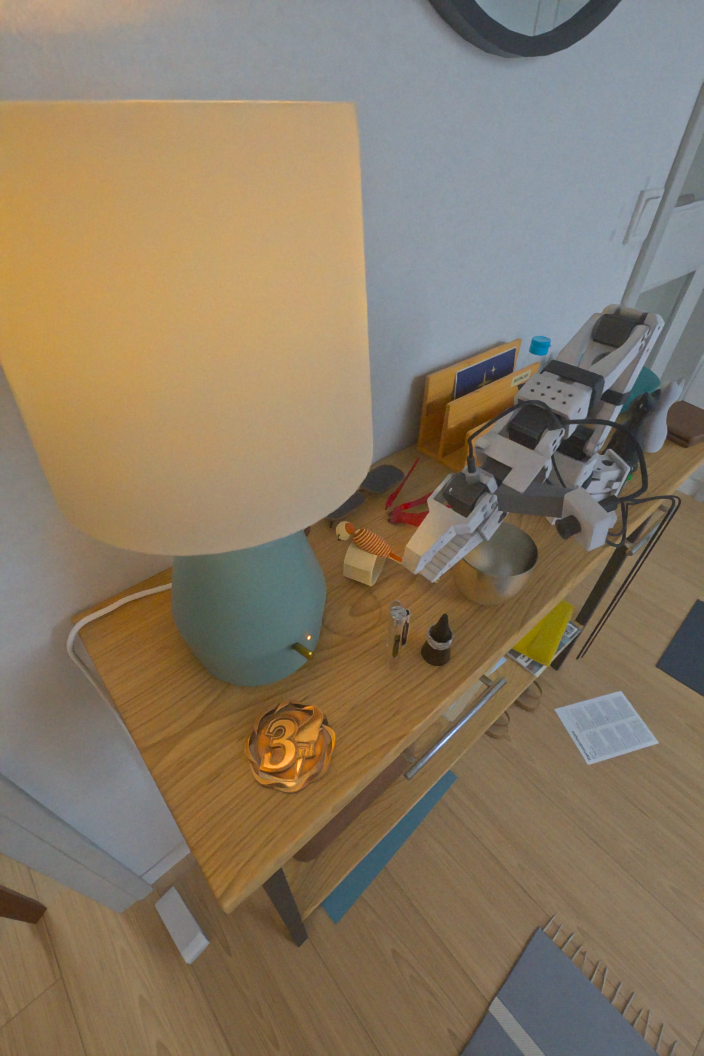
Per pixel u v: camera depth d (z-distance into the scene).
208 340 0.181
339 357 0.225
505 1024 0.814
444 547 0.417
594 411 0.496
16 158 0.143
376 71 0.402
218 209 0.159
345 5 0.360
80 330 0.174
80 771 0.631
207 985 0.852
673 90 0.704
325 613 0.492
